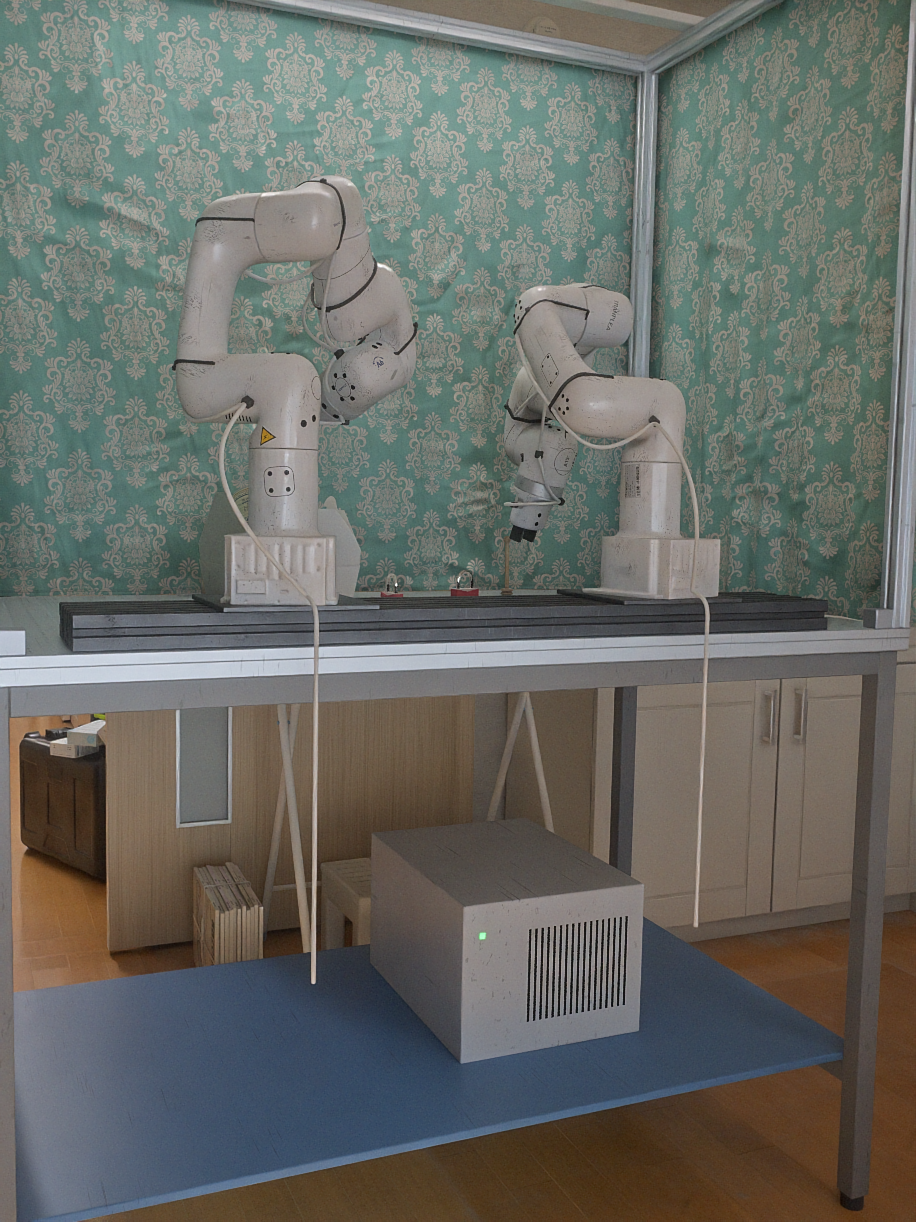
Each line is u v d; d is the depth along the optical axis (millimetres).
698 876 1484
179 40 1917
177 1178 1384
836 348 1806
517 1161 1847
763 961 2679
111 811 2607
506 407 1849
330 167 2028
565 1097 1590
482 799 3013
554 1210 1721
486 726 2999
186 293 1384
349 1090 1597
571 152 2201
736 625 1558
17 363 1856
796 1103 2043
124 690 1252
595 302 1641
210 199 1960
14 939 2722
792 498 1913
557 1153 1872
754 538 1995
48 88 1846
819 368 1836
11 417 1859
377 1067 1663
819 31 1829
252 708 2710
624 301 1663
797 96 1882
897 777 2927
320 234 1366
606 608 1477
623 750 2301
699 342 2144
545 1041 1730
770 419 1943
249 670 1293
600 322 1645
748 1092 2079
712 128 2088
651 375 2287
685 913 2715
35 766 3312
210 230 1388
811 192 1853
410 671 1379
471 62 2109
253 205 1377
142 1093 1578
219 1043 1727
